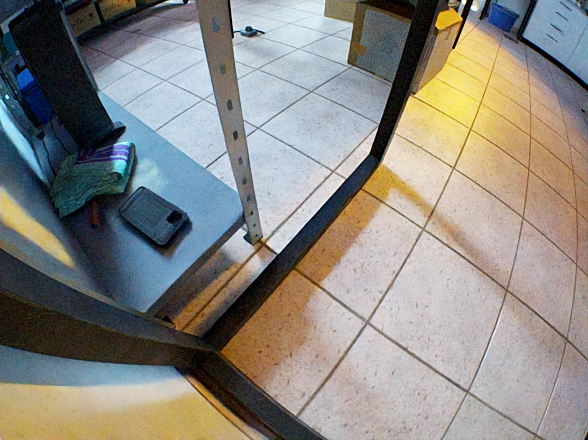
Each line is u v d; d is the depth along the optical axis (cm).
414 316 53.5
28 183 40.4
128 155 53.9
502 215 68.1
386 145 65.8
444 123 88.9
